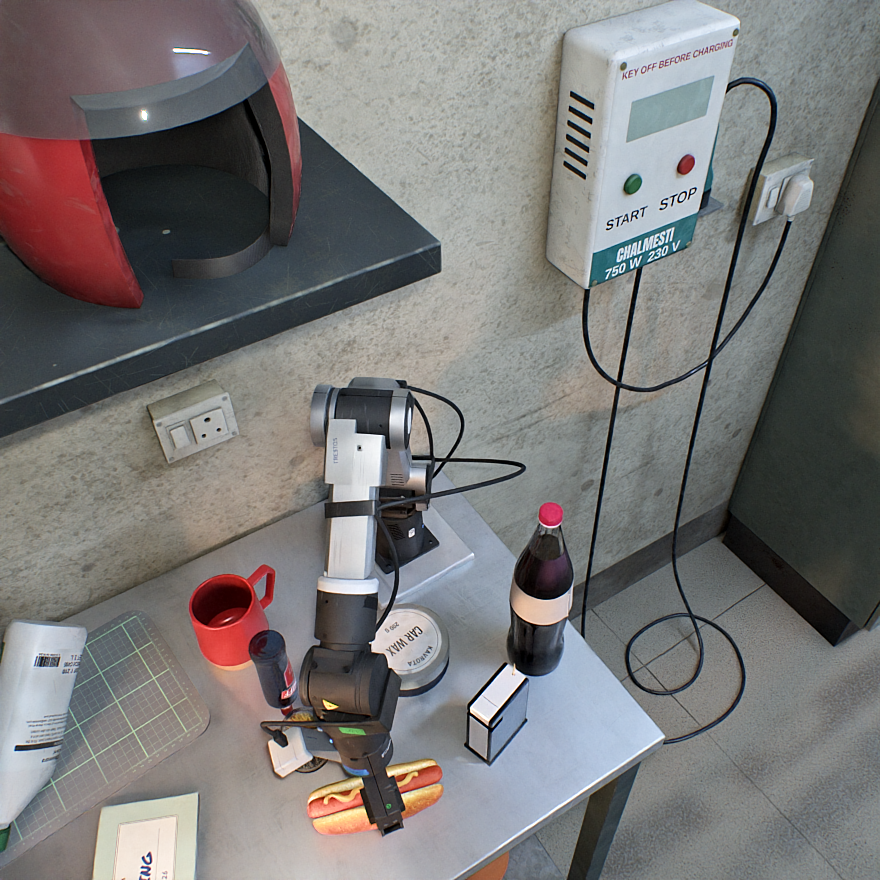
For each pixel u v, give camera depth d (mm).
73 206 541
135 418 1015
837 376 1696
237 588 1080
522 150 1078
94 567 1130
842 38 1275
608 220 1094
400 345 1178
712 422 1835
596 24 997
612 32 979
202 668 1081
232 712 1039
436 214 1067
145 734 1019
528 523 1679
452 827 939
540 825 953
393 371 1203
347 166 755
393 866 912
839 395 1711
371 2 853
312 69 863
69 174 528
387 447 829
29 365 575
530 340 1325
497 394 1365
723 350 1666
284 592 1159
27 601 1104
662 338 1523
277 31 821
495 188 1093
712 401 1774
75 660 984
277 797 966
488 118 1018
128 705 1045
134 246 674
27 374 569
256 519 1243
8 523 1011
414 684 1026
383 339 1154
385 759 863
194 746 1010
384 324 1137
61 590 1124
